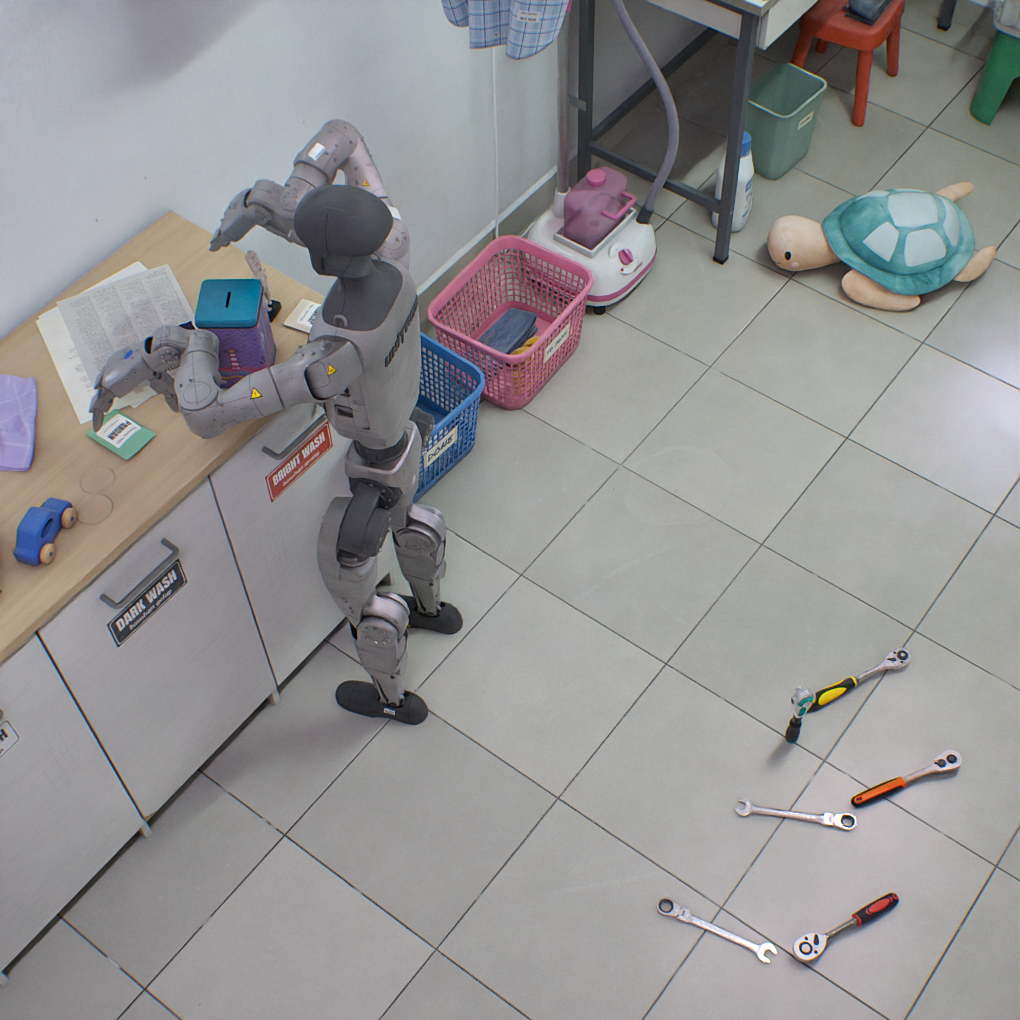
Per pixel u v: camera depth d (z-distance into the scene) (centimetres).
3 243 243.0
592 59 364.6
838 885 279.7
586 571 324.8
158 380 224.7
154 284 258.9
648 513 334.4
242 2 261.7
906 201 368.3
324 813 289.8
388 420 229.9
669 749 297.8
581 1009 265.7
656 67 339.0
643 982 268.6
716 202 370.4
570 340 360.0
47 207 247.2
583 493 338.1
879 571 324.1
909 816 288.2
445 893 279.5
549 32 276.8
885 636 313.7
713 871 281.7
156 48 249.9
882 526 331.6
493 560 326.9
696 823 287.9
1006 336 367.3
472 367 331.4
